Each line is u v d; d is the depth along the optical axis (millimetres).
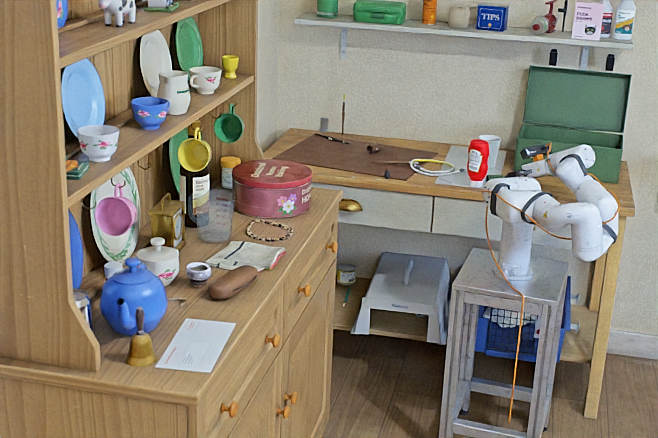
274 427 2518
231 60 2809
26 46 1720
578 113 3645
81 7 2166
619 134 3575
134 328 2042
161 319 2141
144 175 2620
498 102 3761
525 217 2864
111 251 2367
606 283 3328
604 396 3655
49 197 1810
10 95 1759
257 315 2201
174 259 2279
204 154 2589
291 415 2705
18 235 1853
